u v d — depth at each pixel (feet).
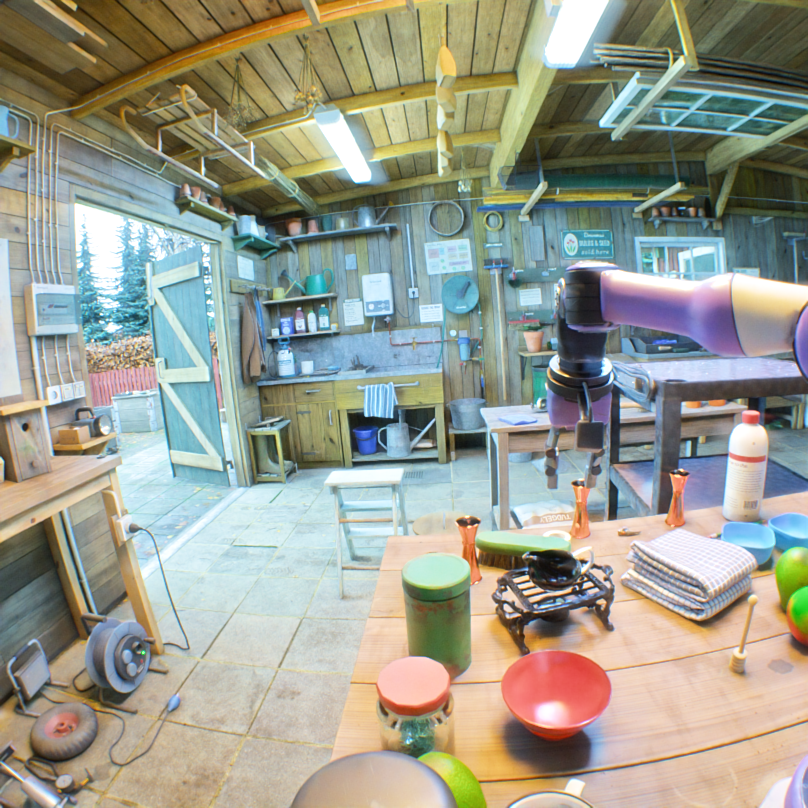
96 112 6.290
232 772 3.556
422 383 13.032
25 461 4.153
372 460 13.662
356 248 14.455
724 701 1.263
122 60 5.186
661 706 1.339
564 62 5.291
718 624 1.694
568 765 1.190
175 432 13.429
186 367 12.614
